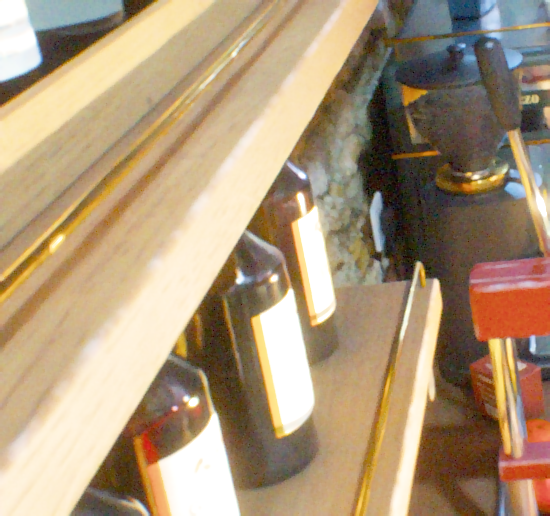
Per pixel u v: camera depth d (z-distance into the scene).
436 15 2.363
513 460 1.346
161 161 0.526
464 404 1.849
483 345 1.866
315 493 0.845
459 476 1.674
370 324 1.077
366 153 2.277
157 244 0.433
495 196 1.786
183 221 0.454
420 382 0.983
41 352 0.363
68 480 0.339
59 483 0.334
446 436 1.772
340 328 1.078
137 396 0.391
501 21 2.244
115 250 0.433
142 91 0.596
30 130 0.476
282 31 0.749
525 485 1.362
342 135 2.039
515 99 1.241
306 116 0.664
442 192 1.819
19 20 0.523
